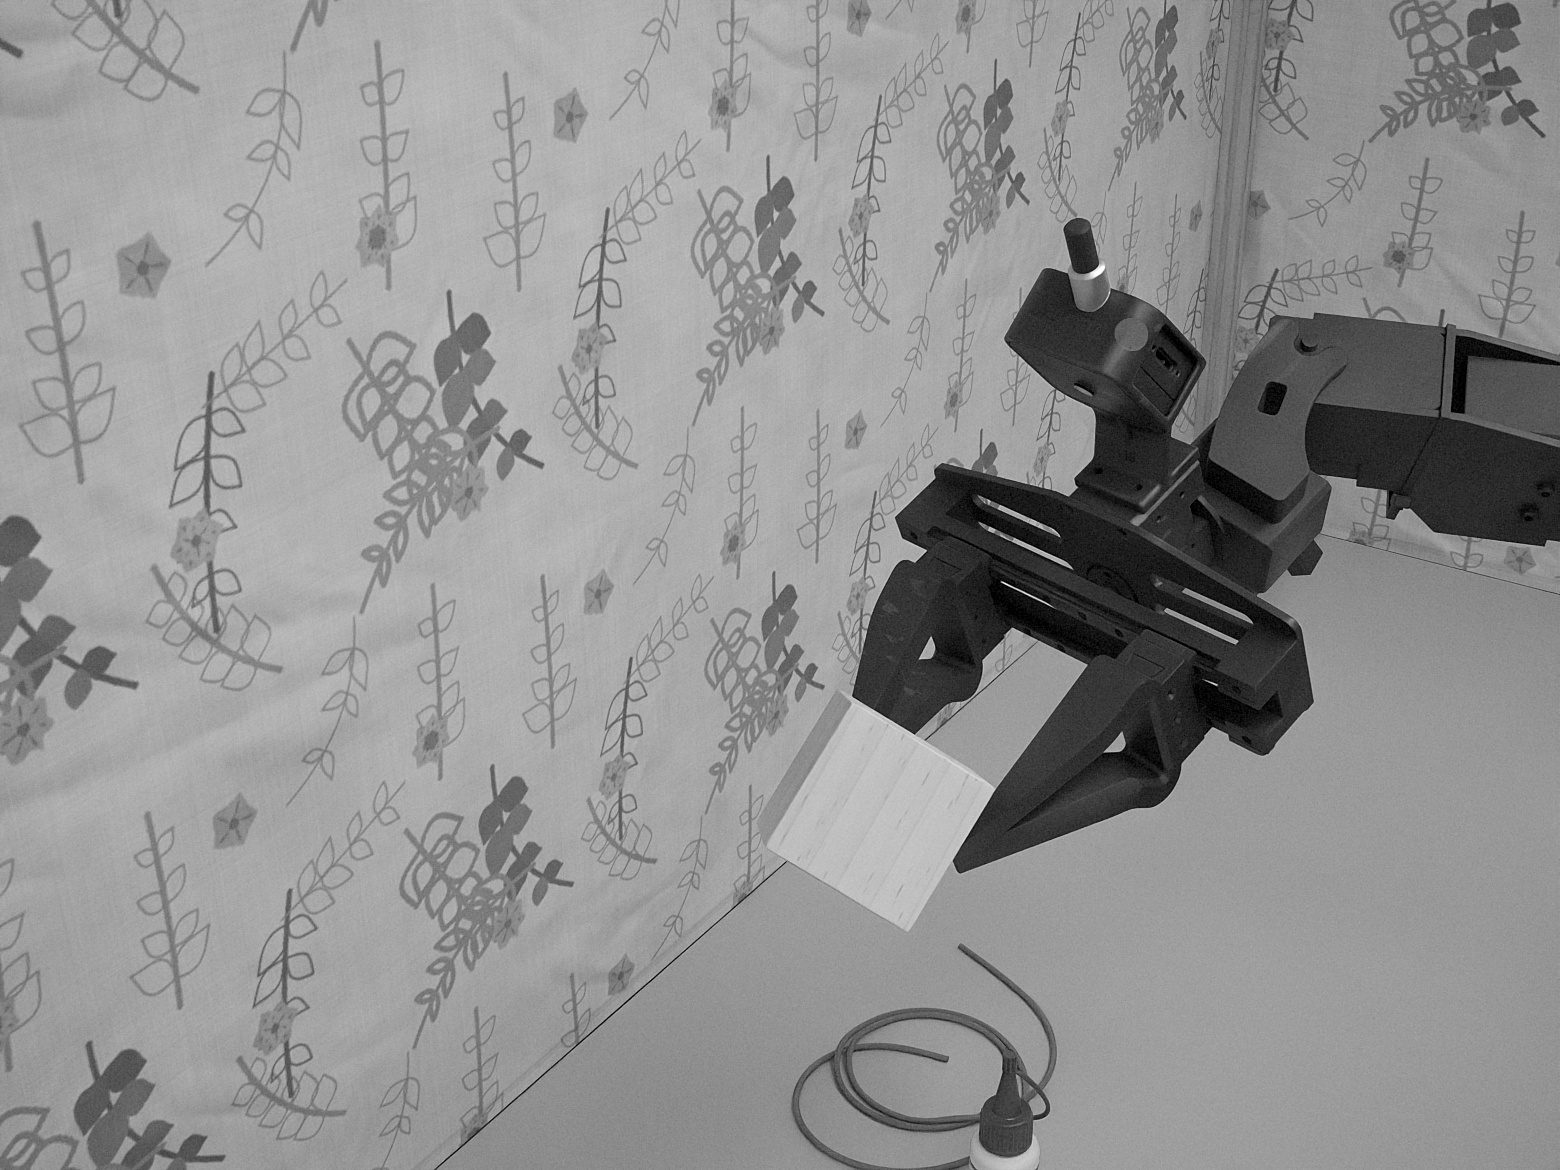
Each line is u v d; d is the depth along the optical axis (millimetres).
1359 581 1520
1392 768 1296
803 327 1076
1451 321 1464
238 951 836
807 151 1035
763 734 1152
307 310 775
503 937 991
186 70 699
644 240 941
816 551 1149
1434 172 1428
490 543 904
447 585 887
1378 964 1124
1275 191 1500
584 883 1038
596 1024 1083
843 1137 1009
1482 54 1378
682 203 958
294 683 822
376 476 831
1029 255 1277
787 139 1017
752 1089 1040
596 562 975
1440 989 1104
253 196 739
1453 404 719
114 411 711
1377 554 1558
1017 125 1218
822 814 599
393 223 802
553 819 1000
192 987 818
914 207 1141
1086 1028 1079
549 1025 1045
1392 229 1462
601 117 892
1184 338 608
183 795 787
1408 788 1276
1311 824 1243
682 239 965
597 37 876
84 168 675
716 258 993
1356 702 1368
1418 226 1450
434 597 881
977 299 1233
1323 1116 1019
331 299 784
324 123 758
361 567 838
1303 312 1526
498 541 908
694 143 954
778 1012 1093
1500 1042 1066
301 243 764
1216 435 673
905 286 1156
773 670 1143
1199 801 1266
